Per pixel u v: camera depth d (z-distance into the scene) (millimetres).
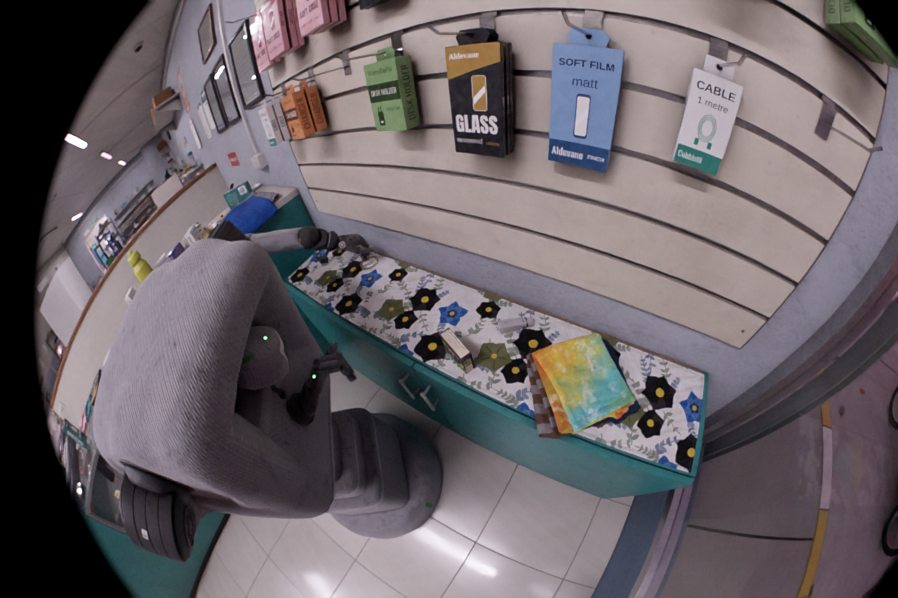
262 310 364
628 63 246
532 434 581
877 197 119
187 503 134
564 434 521
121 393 98
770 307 367
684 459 460
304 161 705
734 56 162
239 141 839
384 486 704
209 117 804
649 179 356
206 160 1316
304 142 634
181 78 587
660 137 302
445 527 929
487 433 807
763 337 432
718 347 521
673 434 499
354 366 1255
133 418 97
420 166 541
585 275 558
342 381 1370
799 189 220
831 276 259
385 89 366
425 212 643
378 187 649
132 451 78
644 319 585
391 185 623
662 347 616
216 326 225
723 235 346
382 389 1346
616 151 360
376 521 794
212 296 238
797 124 165
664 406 542
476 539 898
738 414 569
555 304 697
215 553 568
